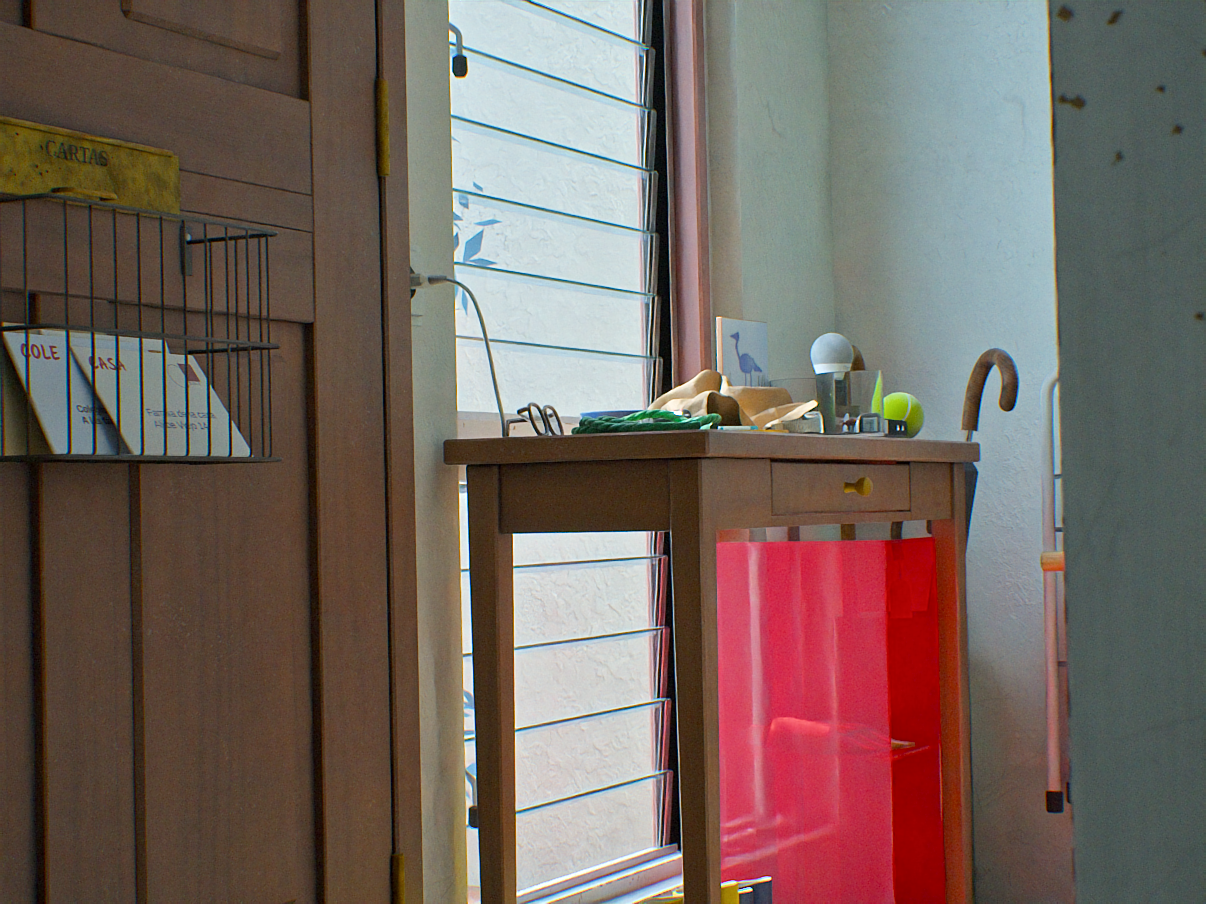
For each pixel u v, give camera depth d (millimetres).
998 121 3415
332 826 2181
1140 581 618
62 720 1844
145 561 1951
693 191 3160
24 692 1821
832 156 3542
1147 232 619
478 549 2441
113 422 1817
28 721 1824
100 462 1877
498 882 2427
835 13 3543
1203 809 609
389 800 2272
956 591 3044
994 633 3407
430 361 2457
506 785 2436
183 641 1994
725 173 3234
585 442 2359
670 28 3180
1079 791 625
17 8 1841
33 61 1839
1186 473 613
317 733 2176
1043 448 3315
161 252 1813
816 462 2625
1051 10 633
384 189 2298
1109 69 624
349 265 2241
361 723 2232
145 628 1948
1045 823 3365
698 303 3154
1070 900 3346
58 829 1835
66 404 1796
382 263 2295
